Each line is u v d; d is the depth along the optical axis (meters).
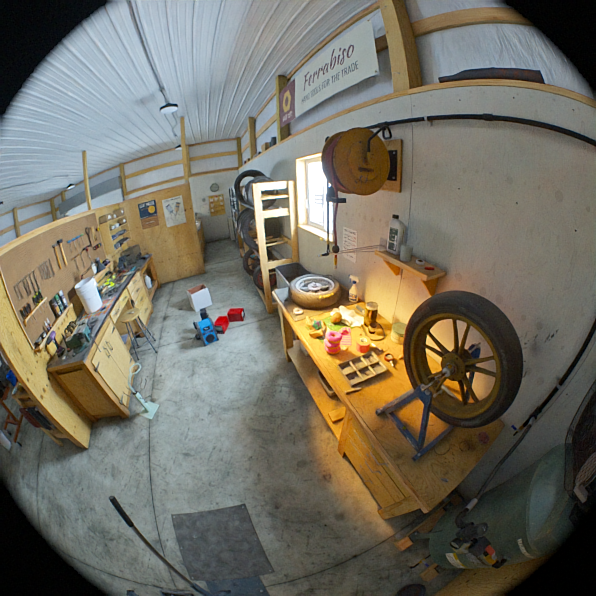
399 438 0.818
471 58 0.393
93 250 2.246
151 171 5.397
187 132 4.188
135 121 2.305
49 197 3.199
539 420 0.505
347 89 1.365
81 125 1.278
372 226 1.514
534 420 0.486
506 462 0.643
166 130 3.489
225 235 7.512
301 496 1.193
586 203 0.228
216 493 1.158
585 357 0.310
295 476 1.343
